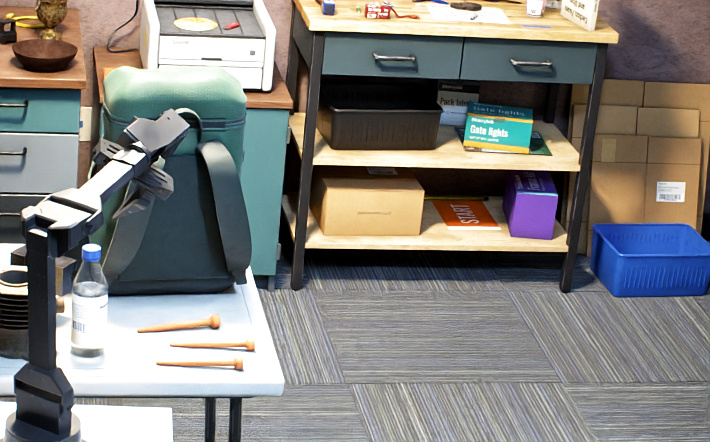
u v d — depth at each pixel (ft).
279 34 17.674
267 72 16.302
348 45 16.279
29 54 15.413
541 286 17.848
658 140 18.667
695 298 17.928
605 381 15.951
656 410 15.500
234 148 10.776
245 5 17.098
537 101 18.480
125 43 17.416
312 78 16.336
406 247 17.210
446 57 16.503
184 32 16.035
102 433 9.624
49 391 8.961
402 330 16.567
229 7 16.996
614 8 18.222
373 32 16.199
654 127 18.667
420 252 18.383
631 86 18.564
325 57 16.285
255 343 10.616
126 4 17.261
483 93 18.333
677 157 18.734
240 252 10.851
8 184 15.402
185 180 10.709
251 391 10.205
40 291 8.761
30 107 15.162
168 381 10.087
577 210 17.387
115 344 10.411
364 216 17.221
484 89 18.317
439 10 16.808
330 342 16.180
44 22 15.928
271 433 14.471
